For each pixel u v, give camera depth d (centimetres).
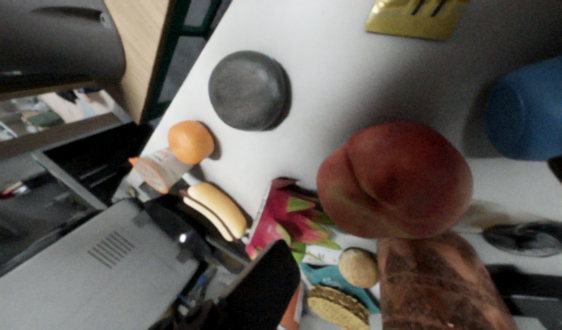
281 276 7.0
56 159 130.6
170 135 20.7
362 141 10.5
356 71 12.6
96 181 143.2
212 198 28.4
